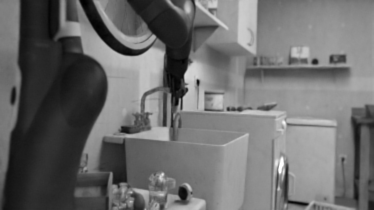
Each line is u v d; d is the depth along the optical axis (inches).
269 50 178.90
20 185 23.08
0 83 42.05
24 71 23.85
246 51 130.90
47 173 23.17
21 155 23.35
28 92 23.72
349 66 154.91
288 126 150.67
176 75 40.83
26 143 23.38
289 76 174.81
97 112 25.99
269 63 175.23
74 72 24.93
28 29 23.90
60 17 21.48
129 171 60.59
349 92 163.32
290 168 150.51
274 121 76.87
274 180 77.26
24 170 23.09
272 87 178.46
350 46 162.91
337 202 155.52
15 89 24.34
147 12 30.42
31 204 23.02
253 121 78.86
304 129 147.88
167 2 30.64
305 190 147.99
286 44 175.26
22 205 23.01
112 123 65.38
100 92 25.77
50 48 24.43
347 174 164.08
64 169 23.89
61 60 25.72
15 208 23.12
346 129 164.04
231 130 81.09
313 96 170.10
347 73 163.58
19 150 23.53
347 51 163.48
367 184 139.65
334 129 142.94
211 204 54.33
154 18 30.60
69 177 24.49
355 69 162.13
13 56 43.73
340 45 164.72
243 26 118.67
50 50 24.43
